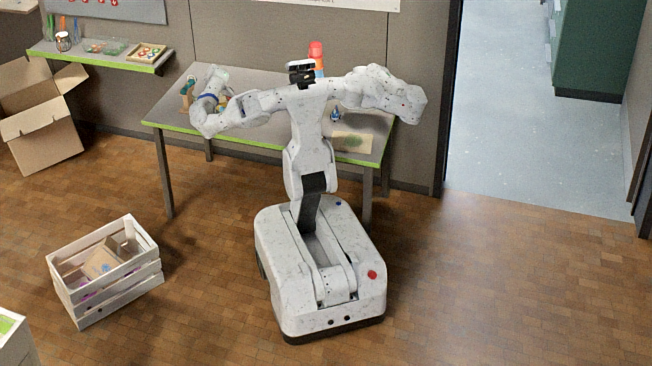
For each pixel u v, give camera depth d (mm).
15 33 4612
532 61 5009
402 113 2713
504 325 2944
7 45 4710
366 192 3090
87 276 3182
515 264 3251
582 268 3188
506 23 5628
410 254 3378
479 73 4927
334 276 2832
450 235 3470
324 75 3679
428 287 3176
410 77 3455
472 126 4329
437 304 3082
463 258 3319
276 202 3842
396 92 2811
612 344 2807
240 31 3780
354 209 3723
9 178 4316
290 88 2738
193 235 3661
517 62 5018
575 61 4379
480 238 3430
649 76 3461
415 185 3767
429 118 3524
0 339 2130
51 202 4048
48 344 3095
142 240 3421
